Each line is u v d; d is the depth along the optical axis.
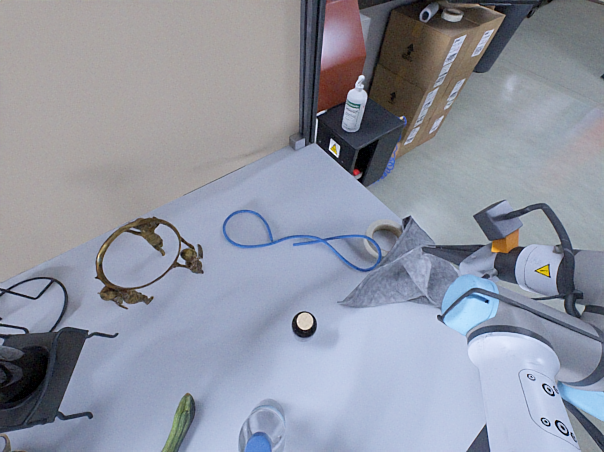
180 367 0.468
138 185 0.578
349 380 0.465
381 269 0.521
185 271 0.568
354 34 1.023
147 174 0.573
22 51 0.335
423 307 0.542
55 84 0.376
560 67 2.877
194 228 0.628
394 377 0.470
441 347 0.501
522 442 0.153
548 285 0.281
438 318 0.266
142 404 0.437
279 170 0.743
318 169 0.750
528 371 0.183
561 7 3.923
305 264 0.586
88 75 0.392
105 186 0.533
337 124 1.146
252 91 0.588
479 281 0.240
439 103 1.721
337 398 0.450
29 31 0.326
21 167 0.422
